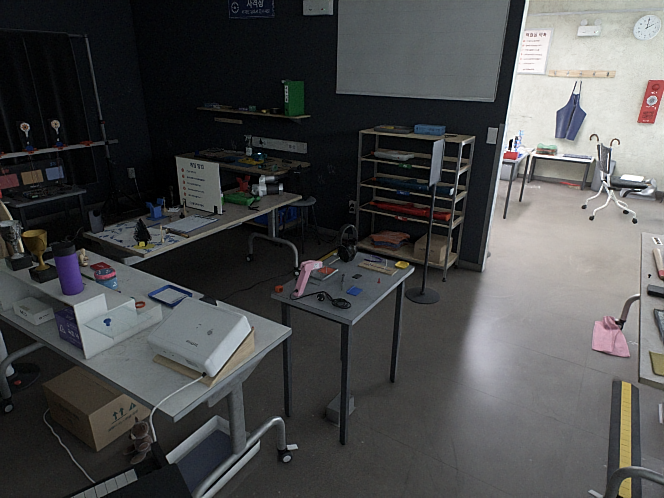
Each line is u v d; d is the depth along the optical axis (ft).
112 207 18.528
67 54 15.449
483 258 13.164
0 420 7.640
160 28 17.224
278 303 11.434
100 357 5.407
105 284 6.233
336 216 15.557
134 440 7.269
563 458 7.078
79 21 16.270
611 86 21.196
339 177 14.980
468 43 11.511
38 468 6.762
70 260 5.149
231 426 5.612
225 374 5.138
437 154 10.506
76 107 16.061
